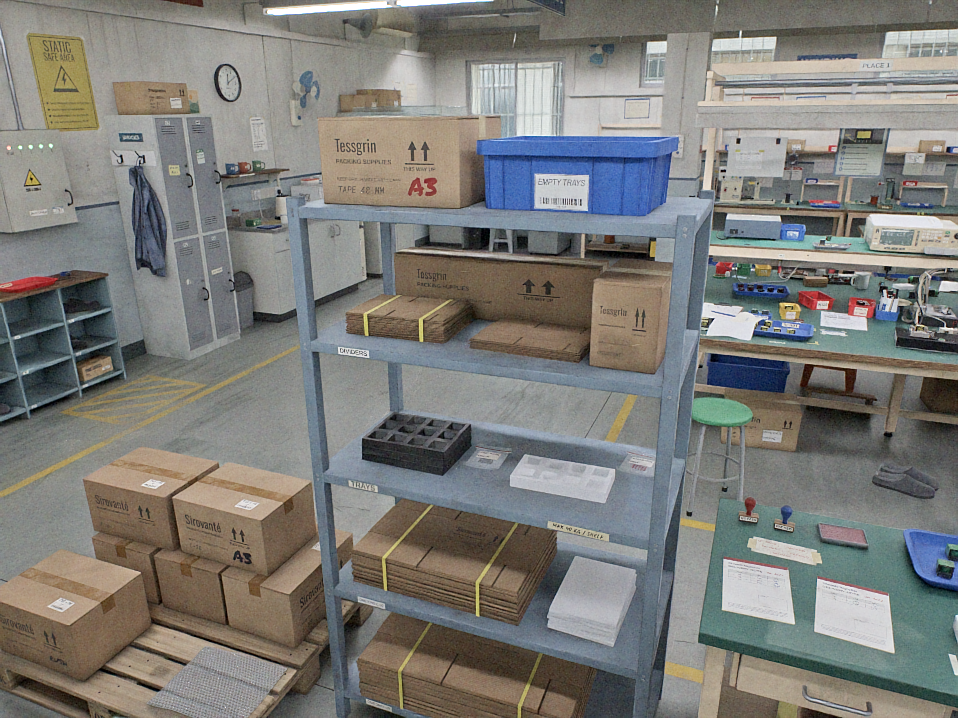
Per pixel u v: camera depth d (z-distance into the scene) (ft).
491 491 6.015
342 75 25.264
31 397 15.032
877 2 14.486
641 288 4.942
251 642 7.809
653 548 5.313
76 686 7.230
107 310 16.055
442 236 32.686
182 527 8.051
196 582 8.003
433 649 7.072
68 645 7.165
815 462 12.543
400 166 5.342
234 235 20.601
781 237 13.232
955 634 4.893
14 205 14.261
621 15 16.353
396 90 26.465
